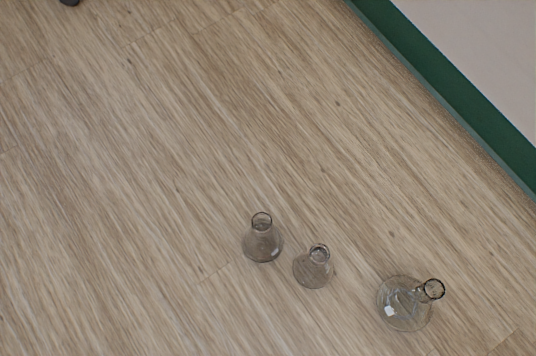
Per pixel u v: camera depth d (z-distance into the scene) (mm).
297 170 1013
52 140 1040
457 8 890
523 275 933
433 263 942
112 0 1173
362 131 1045
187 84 1089
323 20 1150
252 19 1152
